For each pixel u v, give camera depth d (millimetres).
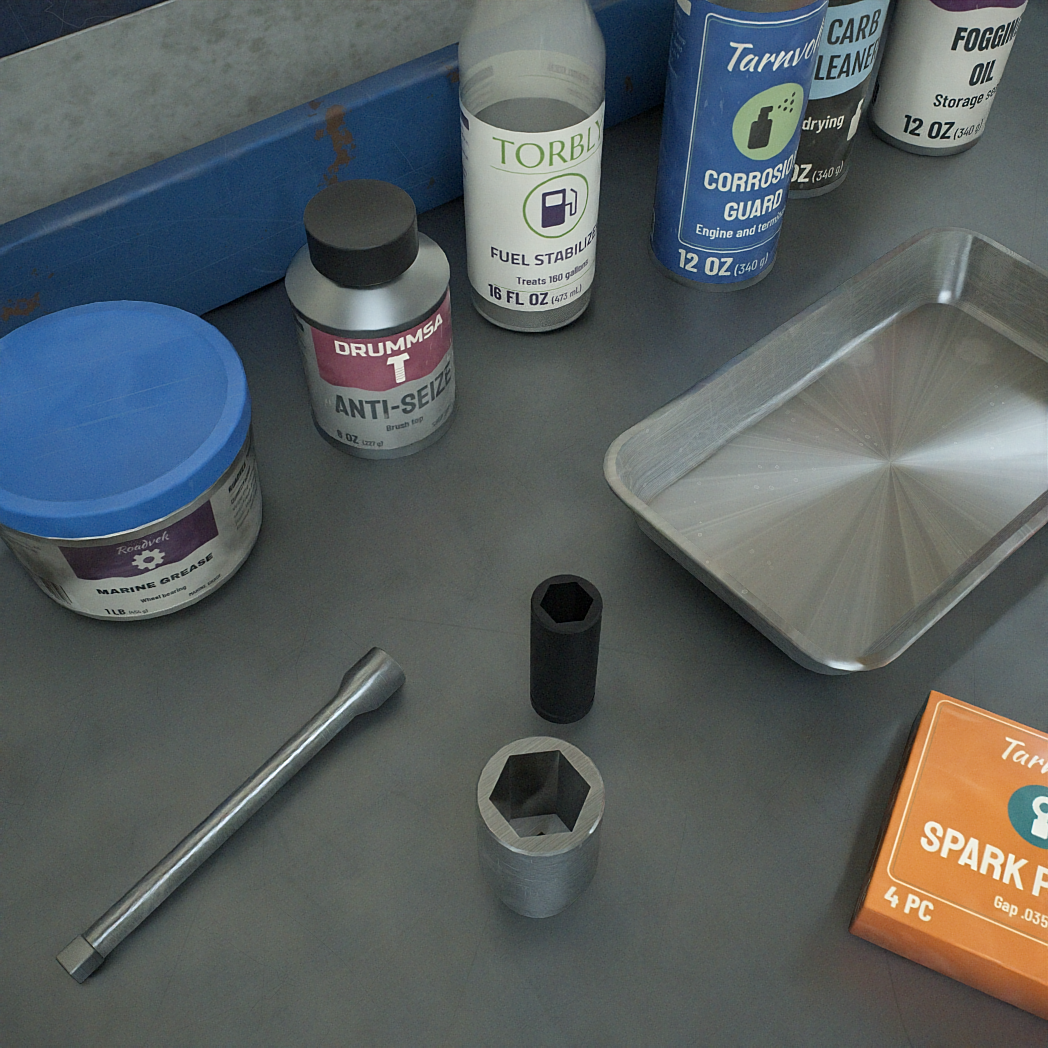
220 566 477
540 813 410
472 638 475
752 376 520
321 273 472
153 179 525
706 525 496
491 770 370
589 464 530
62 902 410
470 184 530
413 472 527
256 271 589
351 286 472
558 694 433
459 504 516
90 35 491
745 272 594
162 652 471
